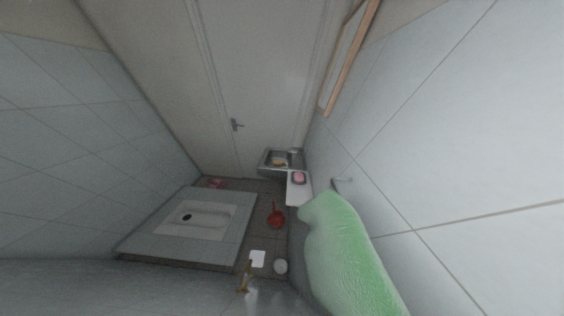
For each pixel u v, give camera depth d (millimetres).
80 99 622
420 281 135
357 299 132
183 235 956
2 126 461
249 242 1021
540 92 87
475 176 110
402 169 176
